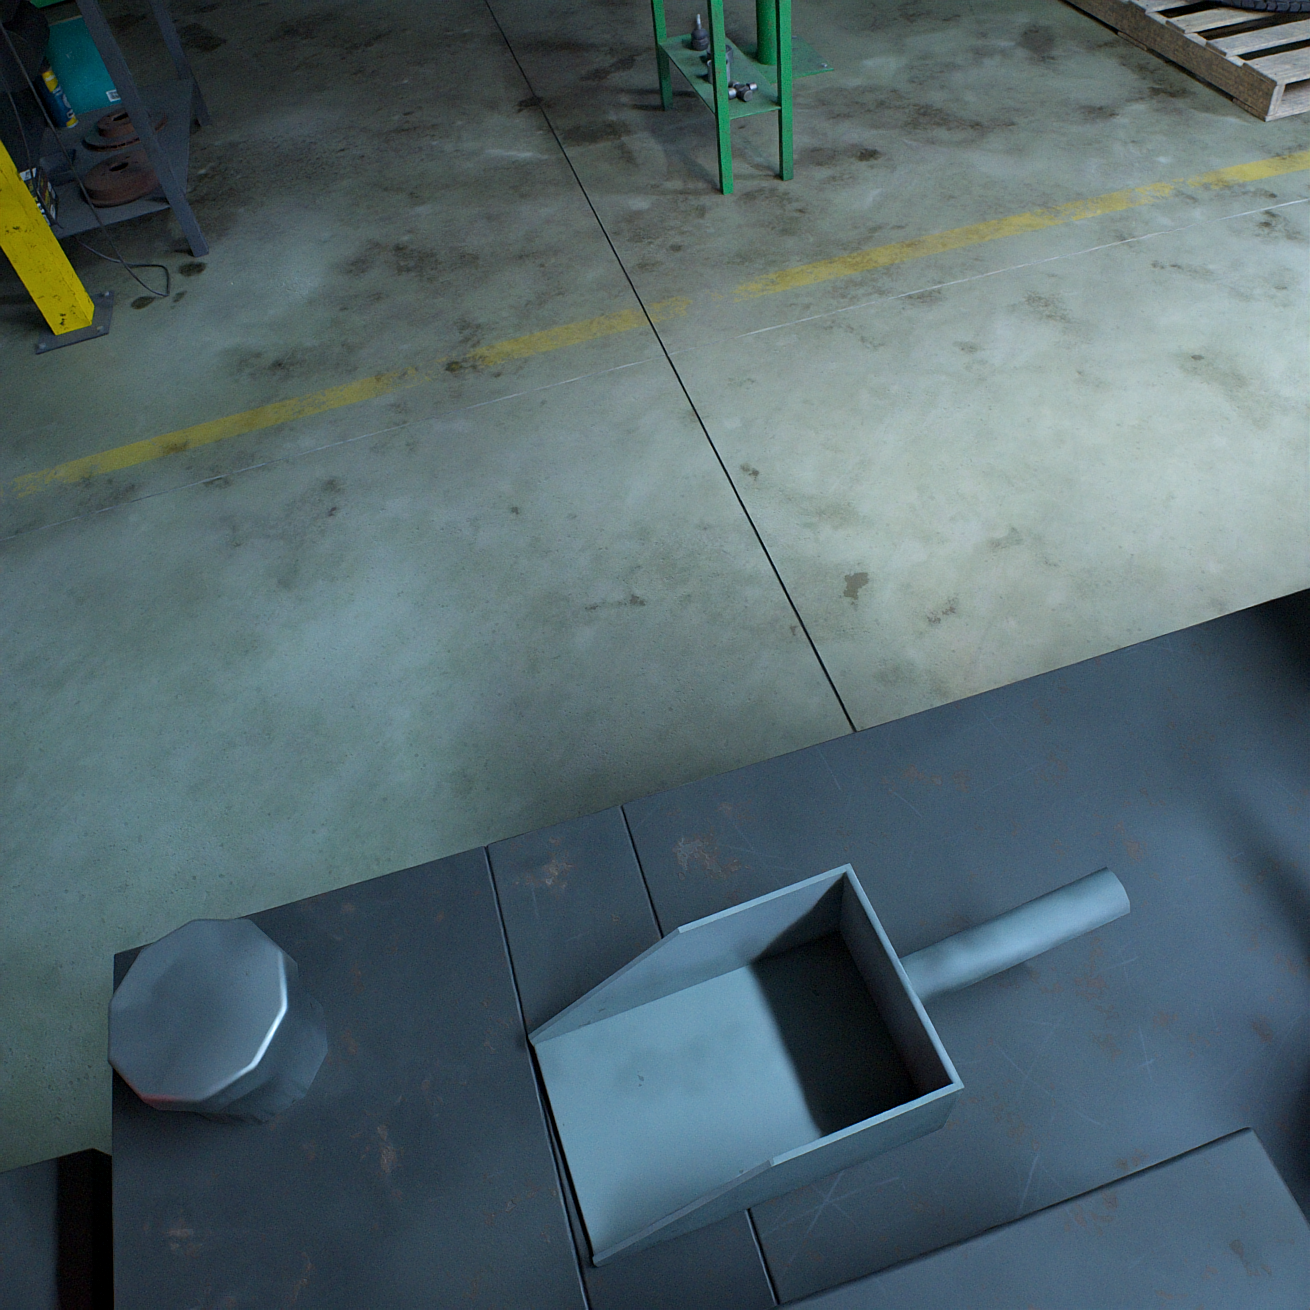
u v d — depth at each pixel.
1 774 1.811
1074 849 0.557
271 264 2.795
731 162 2.704
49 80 3.049
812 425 2.163
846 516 1.993
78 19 3.023
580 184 2.894
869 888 0.556
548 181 2.914
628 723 1.750
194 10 4.206
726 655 1.817
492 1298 0.451
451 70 3.478
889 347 2.299
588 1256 0.458
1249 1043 0.485
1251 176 2.612
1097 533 1.906
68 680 1.934
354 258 2.764
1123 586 1.824
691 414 2.222
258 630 1.963
